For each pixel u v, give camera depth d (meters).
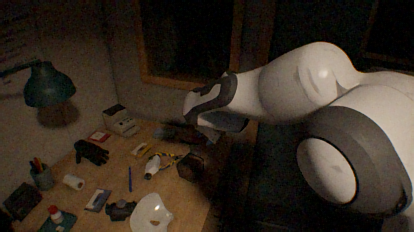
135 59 1.138
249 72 0.381
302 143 0.209
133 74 1.187
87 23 0.975
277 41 0.933
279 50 0.949
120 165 0.947
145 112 1.298
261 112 0.347
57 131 0.912
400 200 0.168
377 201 0.166
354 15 0.813
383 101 0.193
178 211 0.777
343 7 0.810
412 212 0.180
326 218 1.386
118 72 1.204
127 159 0.984
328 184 0.184
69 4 0.852
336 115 0.189
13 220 0.627
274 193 1.377
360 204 0.174
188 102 0.523
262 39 0.932
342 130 0.175
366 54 0.865
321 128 0.189
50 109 0.860
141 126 1.214
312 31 0.881
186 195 0.842
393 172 0.161
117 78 1.226
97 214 0.729
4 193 0.661
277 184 1.333
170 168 0.958
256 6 0.885
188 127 1.277
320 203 1.332
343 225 1.386
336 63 0.251
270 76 0.308
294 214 1.432
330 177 0.180
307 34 0.891
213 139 0.716
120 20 1.049
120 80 1.227
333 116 0.190
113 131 1.137
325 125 0.187
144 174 0.916
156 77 1.147
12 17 0.614
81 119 1.047
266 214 1.494
